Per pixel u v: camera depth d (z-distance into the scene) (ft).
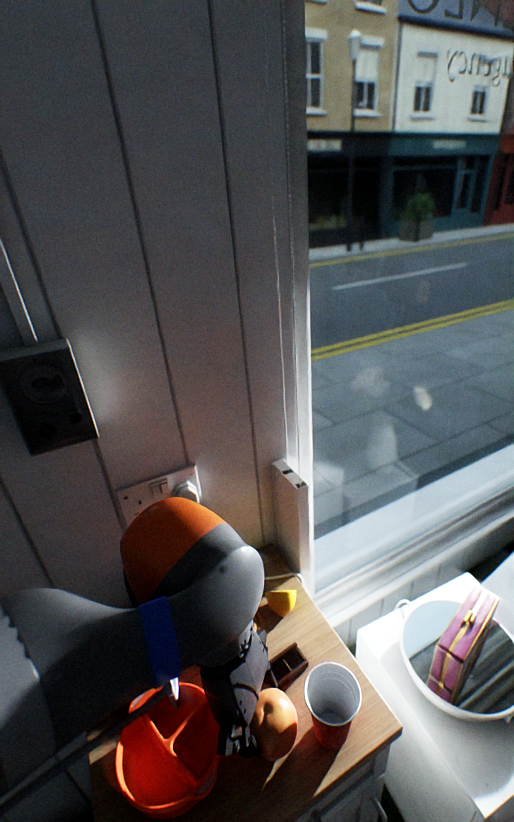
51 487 2.050
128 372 2.004
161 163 1.712
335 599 4.100
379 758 2.096
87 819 3.092
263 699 1.882
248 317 2.206
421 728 2.513
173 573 1.315
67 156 1.550
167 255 1.872
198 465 2.444
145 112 1.614
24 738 0.917
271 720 1.802
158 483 2.299
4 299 1.635
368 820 2.504
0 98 1.398
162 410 2.179
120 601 2.576
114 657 1.061
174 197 1.788
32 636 1.002
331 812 2.069
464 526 4.897
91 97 1.514
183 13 1.547
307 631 2.412
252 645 1.770
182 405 2.226
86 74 1.482
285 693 2.115
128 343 1.947
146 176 1.704
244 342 2.267
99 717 1.077
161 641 1.116
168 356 2.073
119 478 2.218
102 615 1.098
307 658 2.270
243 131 1.817
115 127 1.586
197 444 2.379
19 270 1.621
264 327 2.280
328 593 4.062
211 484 2.553
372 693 2.090
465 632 2.484
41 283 1.688
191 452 2.381
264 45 1.585
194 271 1.962
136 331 1.943
